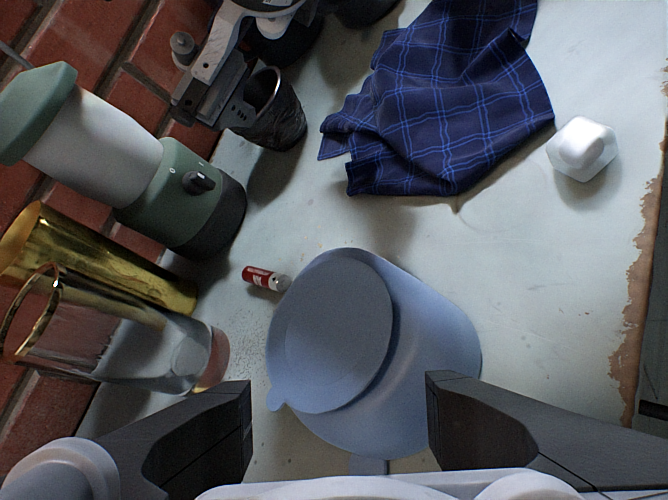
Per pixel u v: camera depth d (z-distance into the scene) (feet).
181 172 1.242
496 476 0.171
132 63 1.535
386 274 0.794
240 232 1.388
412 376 0.668
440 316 0.709
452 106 0.986
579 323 0.687
